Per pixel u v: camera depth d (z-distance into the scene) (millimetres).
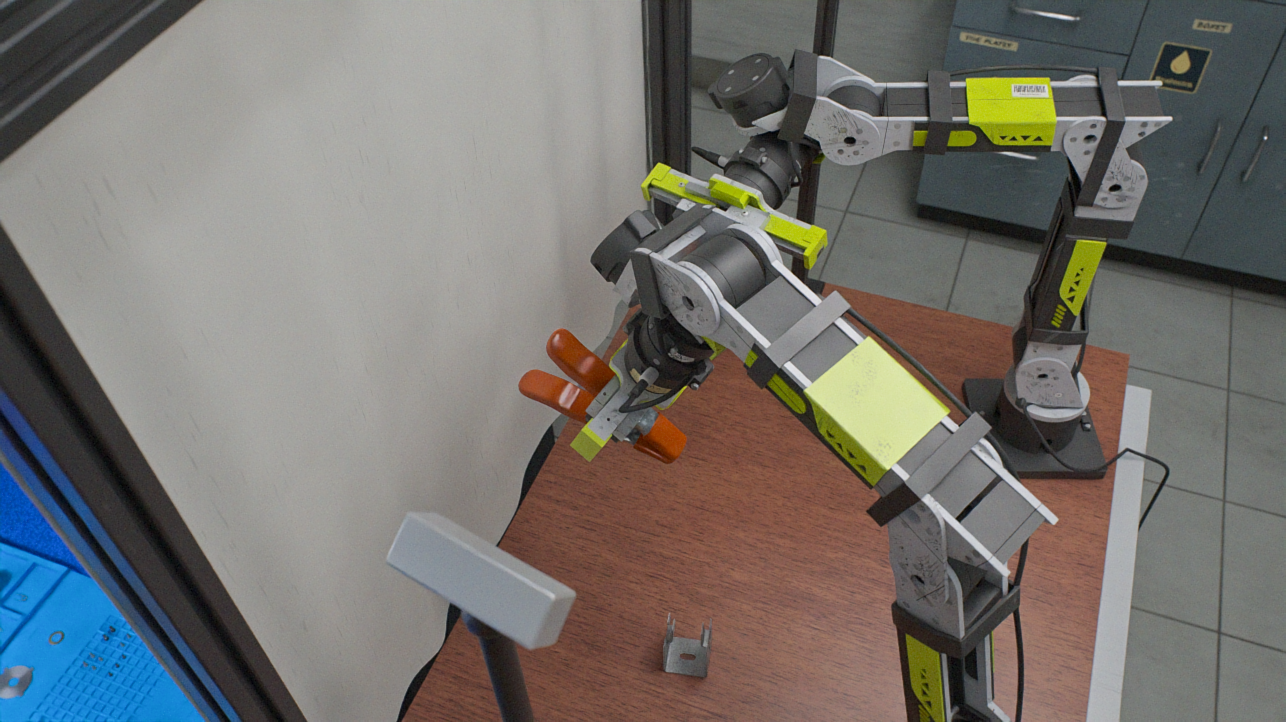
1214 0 2000
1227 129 2165
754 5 2842
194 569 633
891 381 726
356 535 919
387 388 917
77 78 467
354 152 778
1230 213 2292
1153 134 2229
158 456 658
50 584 1110
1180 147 2228
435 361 972
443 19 846
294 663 875
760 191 1004
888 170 2814
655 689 1099
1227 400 2271
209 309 661
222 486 717
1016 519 691
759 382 743
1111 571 1179
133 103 565
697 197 1028
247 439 725
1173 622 1932
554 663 1121
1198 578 1990
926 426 713
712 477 1274
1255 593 1967
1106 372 1367
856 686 1096
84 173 542
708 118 2988
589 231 1277
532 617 499
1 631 1082
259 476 749
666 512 1243
